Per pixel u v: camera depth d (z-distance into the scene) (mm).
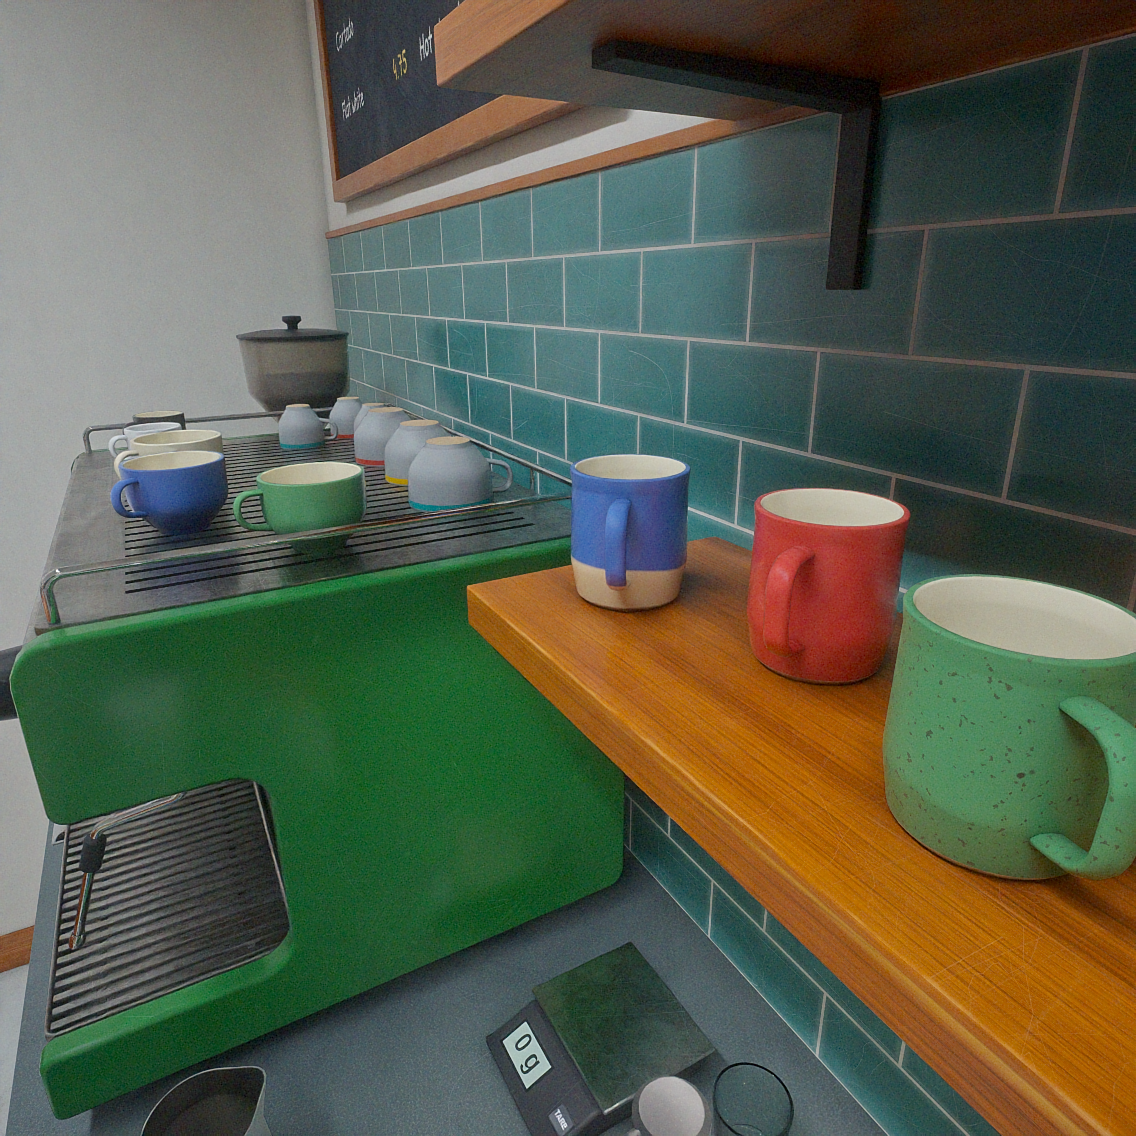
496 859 726
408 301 1301
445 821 684
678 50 391
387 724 627
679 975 755
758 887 312
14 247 1471
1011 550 440
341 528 594
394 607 601
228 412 1735
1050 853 256
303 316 1754
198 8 1503
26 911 1831
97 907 720
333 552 651
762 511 413
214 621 537
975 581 318
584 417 843
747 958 743
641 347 726
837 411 533
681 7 333
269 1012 651
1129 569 387
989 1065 227
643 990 700
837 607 398
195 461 742
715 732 378
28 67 1408
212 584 583
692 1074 661
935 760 279
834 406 535
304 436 1065
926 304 460
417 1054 680
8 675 546
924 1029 247
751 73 415
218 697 554
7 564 1612
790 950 682
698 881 798
